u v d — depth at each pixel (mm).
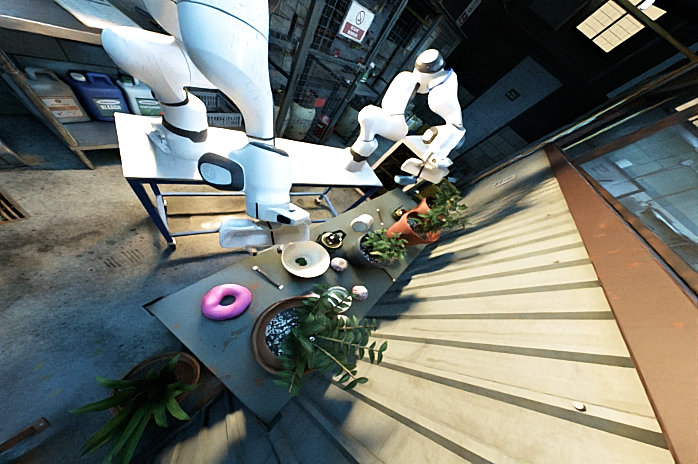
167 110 573
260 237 457
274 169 352
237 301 476
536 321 355
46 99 975
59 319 861
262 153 335
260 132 418
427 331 499
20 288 858
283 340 413
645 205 3460
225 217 1450
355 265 717
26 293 858
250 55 283
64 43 1056
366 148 1029
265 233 459
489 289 495
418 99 4103
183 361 846
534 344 310
